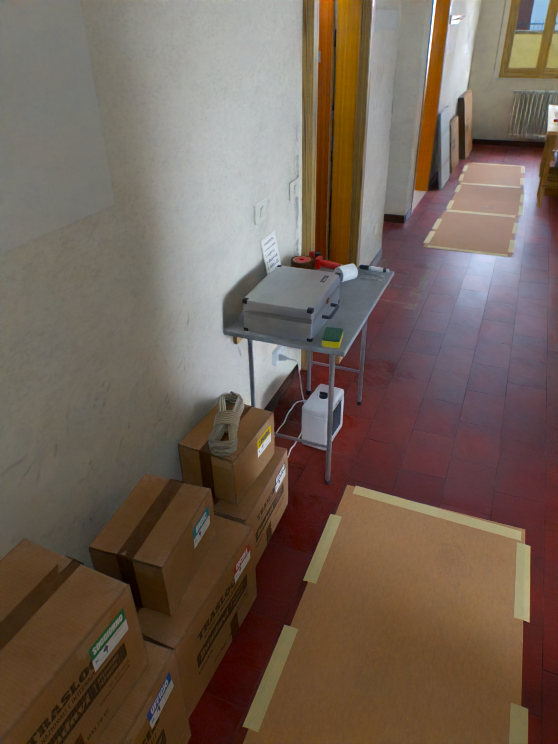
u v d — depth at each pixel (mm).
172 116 1611
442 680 1704
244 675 1731
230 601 1735
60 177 1261
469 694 1667
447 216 5638
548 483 2413
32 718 981
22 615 1113
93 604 1134
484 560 2076
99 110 1335
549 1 7566
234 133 1970
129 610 1198
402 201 5381
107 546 1473
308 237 2806
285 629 1857
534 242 4958
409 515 2270
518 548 2119
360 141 3390
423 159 6311
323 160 3497
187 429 2066
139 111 1471
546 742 1556
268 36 2070
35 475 1369
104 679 1170
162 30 1496
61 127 1236
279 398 2944
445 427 2754
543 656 1764
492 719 1607
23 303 1231
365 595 1959
